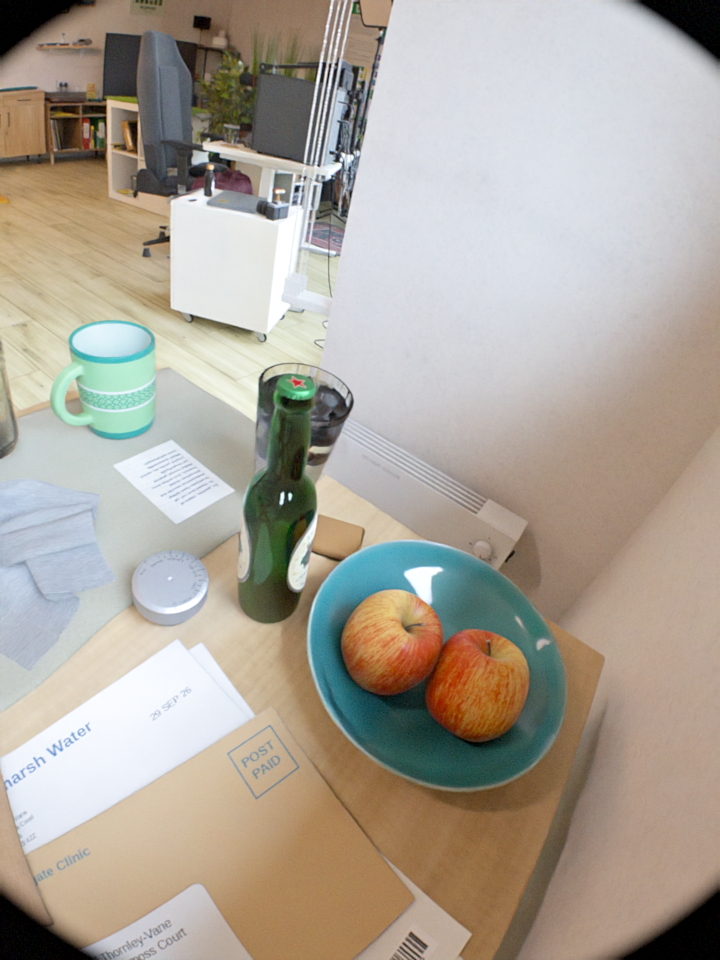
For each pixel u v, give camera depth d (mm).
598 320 685
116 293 2455
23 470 473
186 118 2781
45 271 2503
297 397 282
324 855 285
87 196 3765
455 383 868
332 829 298
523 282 723
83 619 370
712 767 246
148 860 261
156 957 220
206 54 5197
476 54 606
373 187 788
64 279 2469
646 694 393
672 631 421
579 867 306
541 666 397
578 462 801
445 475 928
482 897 285
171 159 2714
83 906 230
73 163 4674
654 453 721
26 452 492
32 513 420
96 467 499
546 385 775
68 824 265
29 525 417
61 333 2050
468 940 263
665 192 563
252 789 307
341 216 4829
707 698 298
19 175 4012
